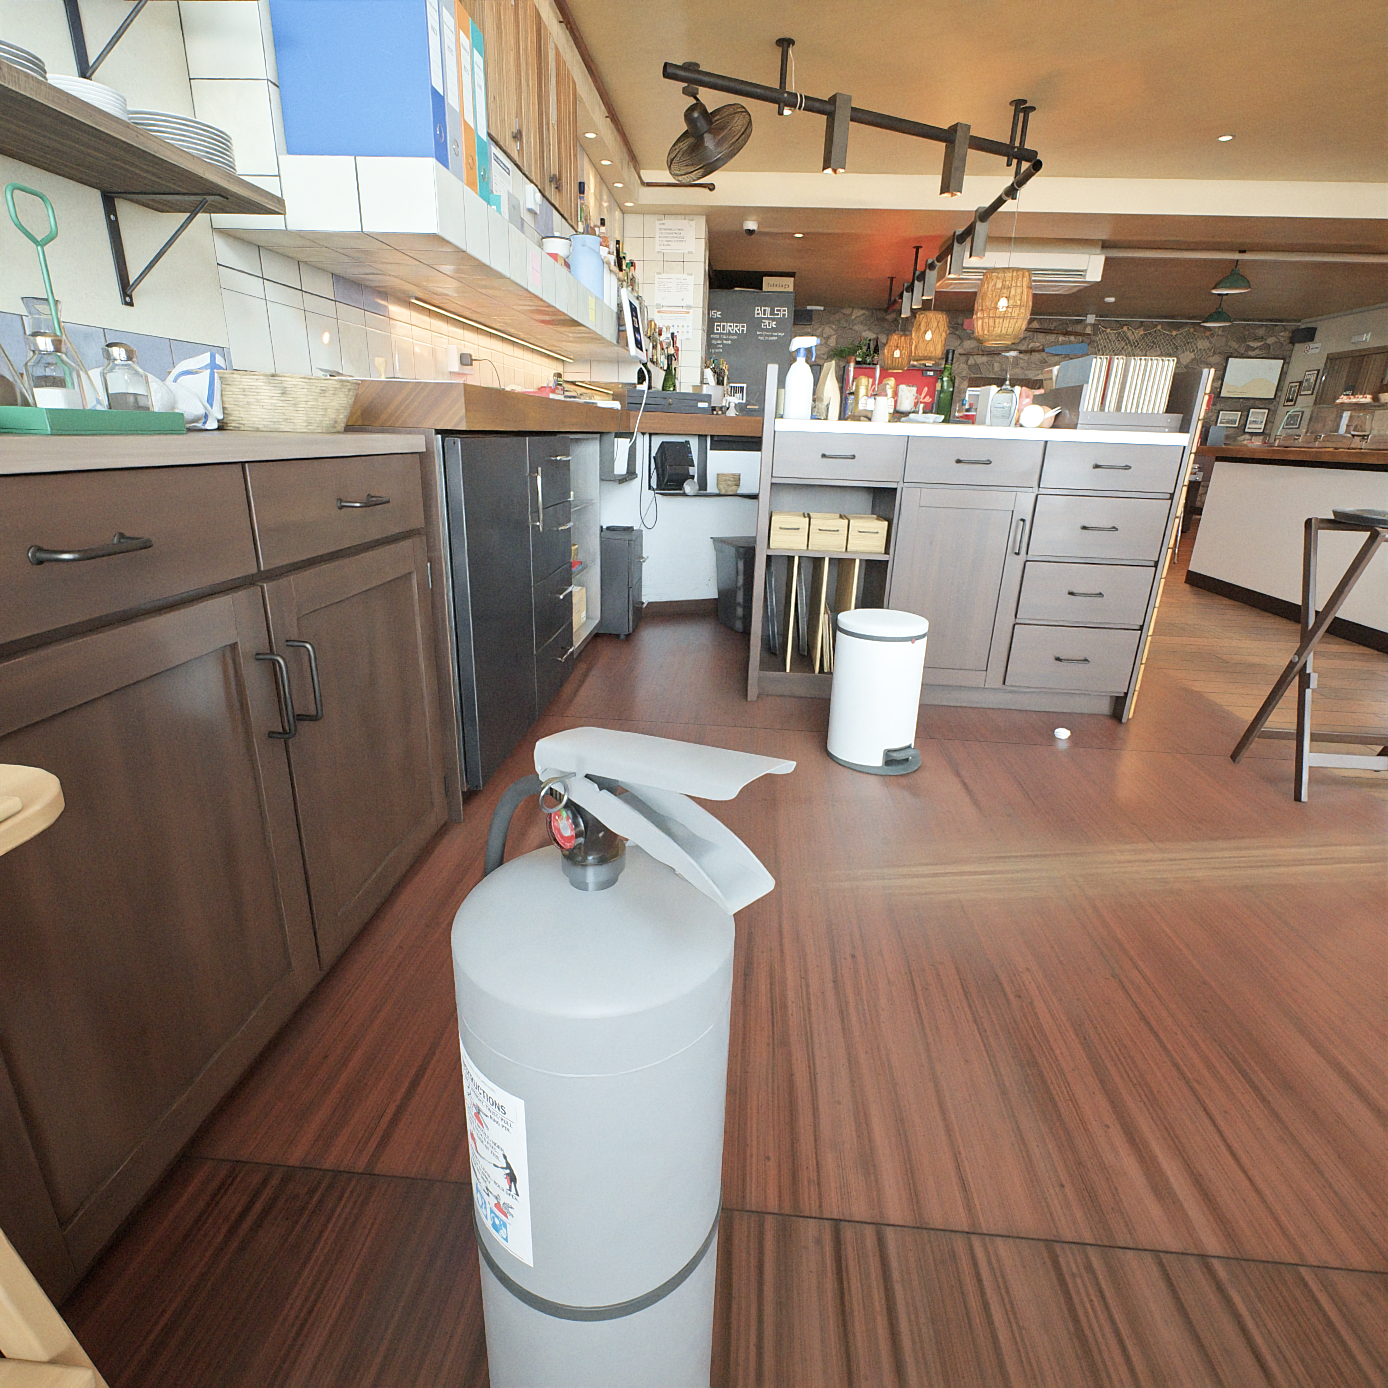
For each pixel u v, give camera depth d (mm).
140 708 827
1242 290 6814
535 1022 470
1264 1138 1105
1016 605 2670
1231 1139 1102
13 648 691
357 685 1288
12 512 663
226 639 945
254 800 1031
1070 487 2514
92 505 743
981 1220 974
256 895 1048
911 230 5805
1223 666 3514
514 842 1813
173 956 898
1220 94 3860
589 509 3296
